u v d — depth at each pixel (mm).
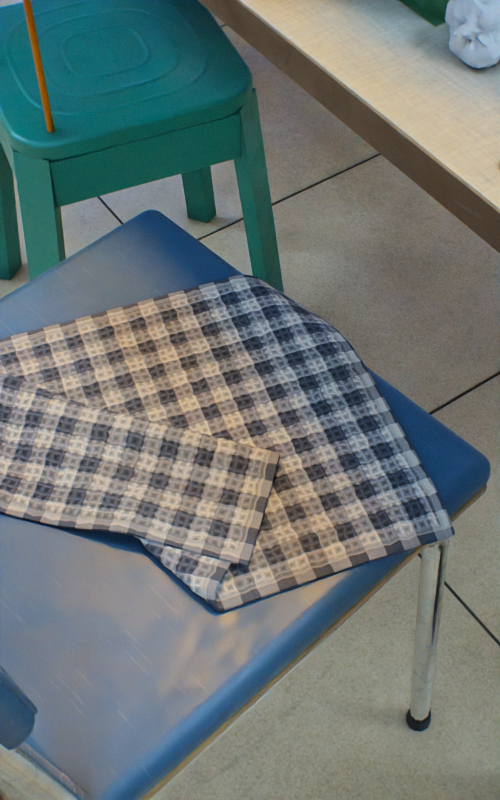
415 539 766
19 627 726
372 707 1186
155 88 1183
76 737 678
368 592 777
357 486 790
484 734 1165
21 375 860
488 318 1545
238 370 861
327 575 747
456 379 1475
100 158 1162
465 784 1132
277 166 1761
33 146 1130
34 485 793
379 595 1271
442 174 622
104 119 1150
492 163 619
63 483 789
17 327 897
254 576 744
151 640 719
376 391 845
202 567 741
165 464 797
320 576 744
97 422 811
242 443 816
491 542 1314
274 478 795
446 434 823
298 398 842
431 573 893
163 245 956
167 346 878
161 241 959
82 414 816
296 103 1866
